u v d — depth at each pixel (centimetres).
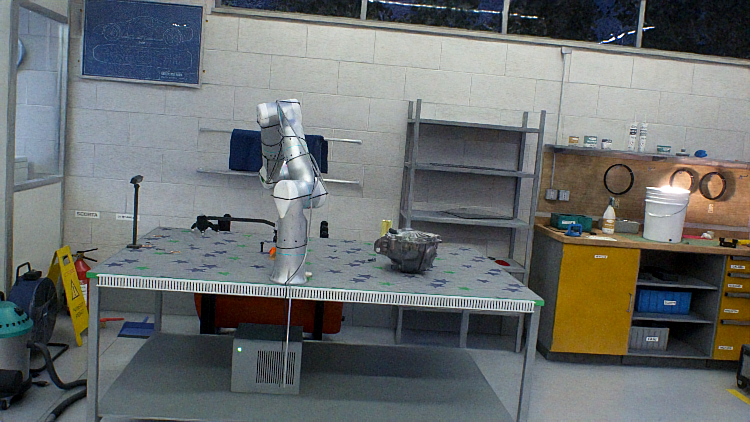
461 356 409.4
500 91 523.7
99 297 281.6
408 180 526.8
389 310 538.5
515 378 446.8
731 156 544.3
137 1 494.4
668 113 535.9
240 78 507.8
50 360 346.1
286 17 502.8
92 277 277.4
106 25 494.8
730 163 545.0
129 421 336.8
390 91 517.3
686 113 537.0
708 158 517.7
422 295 287.3
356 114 517.5
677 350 505.9
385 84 516.4
